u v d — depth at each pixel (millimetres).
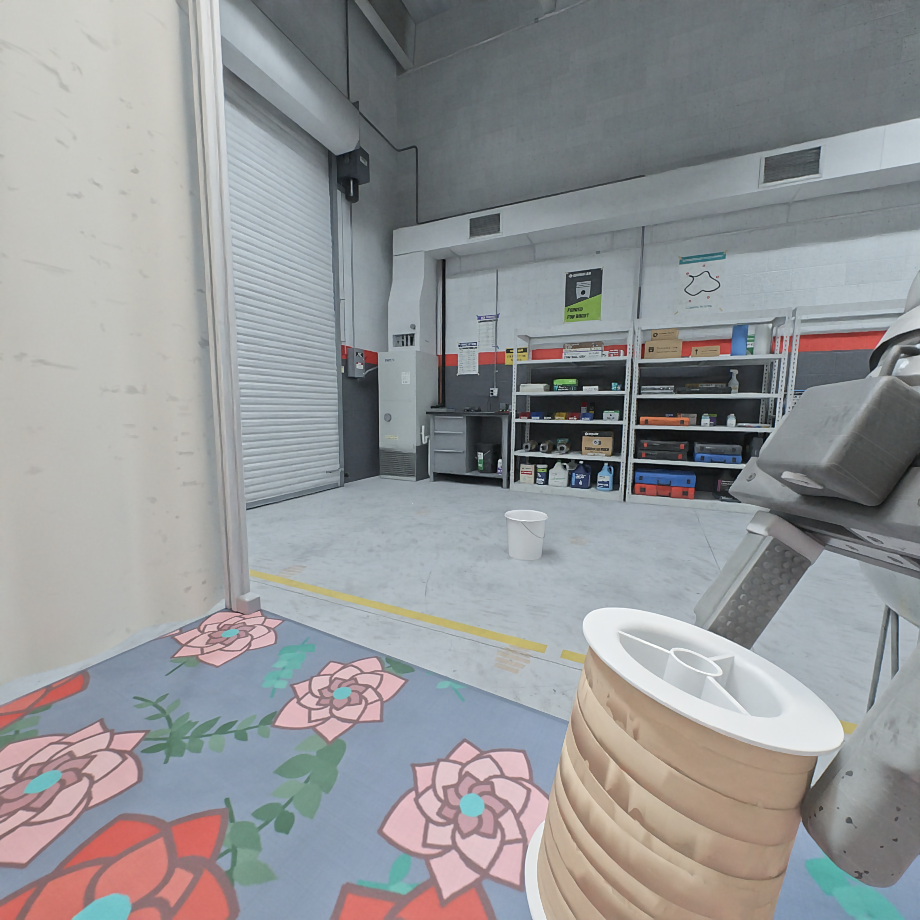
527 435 5191
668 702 111
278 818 232
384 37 4981
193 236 439
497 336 5301
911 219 3584
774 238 3999
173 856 212
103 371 381
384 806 240
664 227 4384
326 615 1844
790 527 173
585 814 129
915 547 121
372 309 5368
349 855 213
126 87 381
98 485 378
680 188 3943
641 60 4319
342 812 236
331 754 275
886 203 3641
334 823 230
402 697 330
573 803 135
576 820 132
